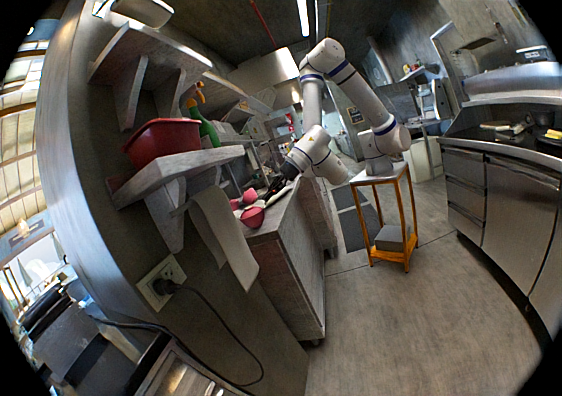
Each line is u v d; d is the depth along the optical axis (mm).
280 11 1601
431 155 2196
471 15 369
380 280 1204
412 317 788
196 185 469
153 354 196
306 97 860
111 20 196
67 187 208
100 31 175
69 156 181
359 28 2352
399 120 3024
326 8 1573
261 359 484
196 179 464
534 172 254
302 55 3180
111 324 264
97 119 232
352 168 4949
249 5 1335
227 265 547
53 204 265
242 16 1505
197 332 331
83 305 426
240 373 370
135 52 222
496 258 557
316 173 823
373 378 557
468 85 748
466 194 838
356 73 750
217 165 455
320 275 1223
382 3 1509
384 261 1370
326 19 1975
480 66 666
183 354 272
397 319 834
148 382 158
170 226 339
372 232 1835
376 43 2742
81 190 194
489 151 567
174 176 264
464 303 631
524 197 330
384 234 1322
